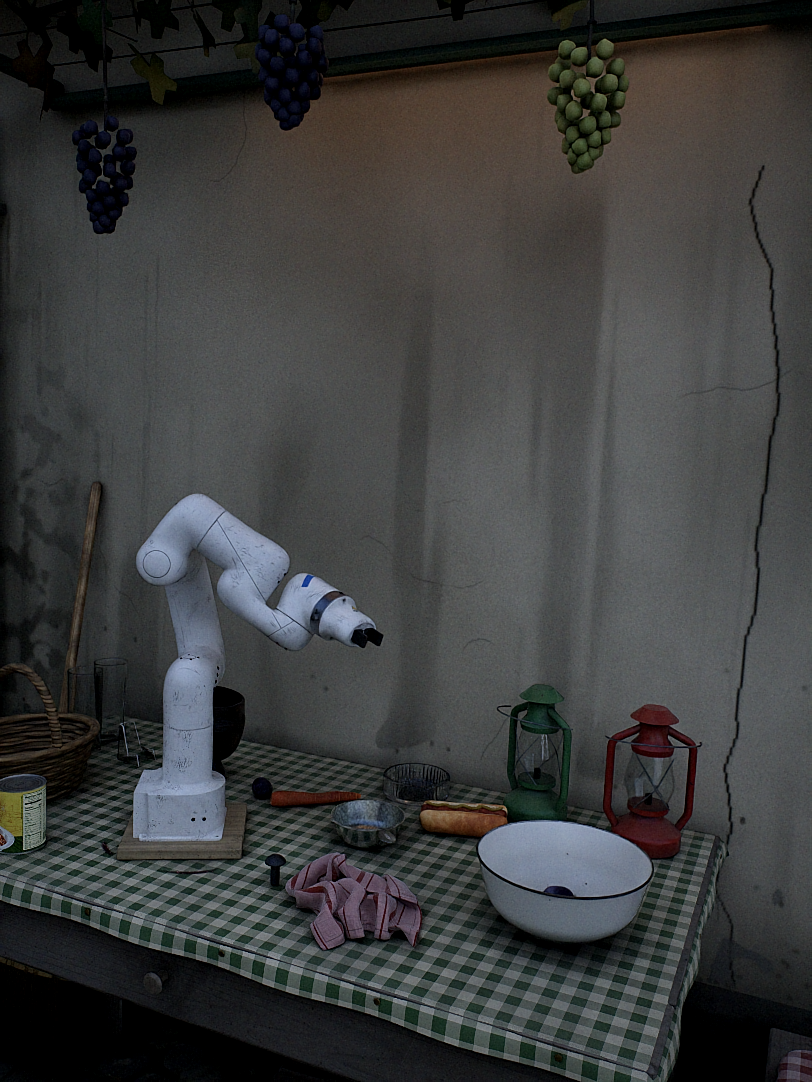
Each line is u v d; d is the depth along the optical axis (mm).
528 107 1737
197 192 2039
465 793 1806
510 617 1832
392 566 1925
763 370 1613
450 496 1862
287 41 1159
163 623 2170
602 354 1720
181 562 1493
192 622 1622
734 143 1602
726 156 1609
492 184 1776
